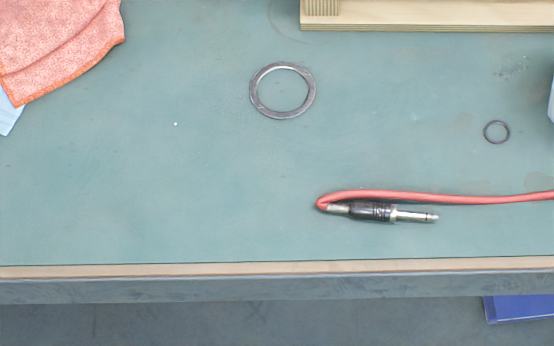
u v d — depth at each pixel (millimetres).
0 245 1066
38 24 1116
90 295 1074
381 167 1087
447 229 1062
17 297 1077
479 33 1140
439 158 1089
